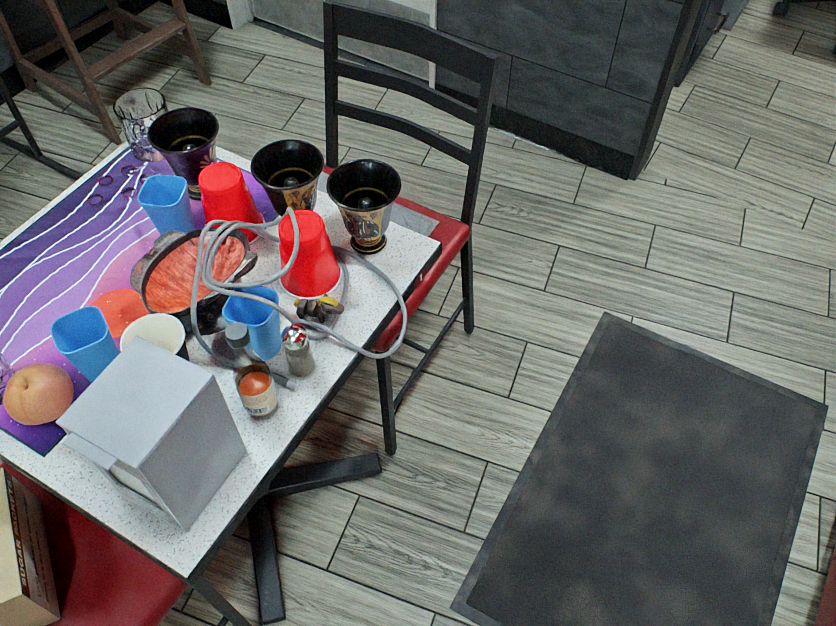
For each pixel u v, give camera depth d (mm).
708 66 2658
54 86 2381
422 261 1104
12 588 951
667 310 1989
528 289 2031
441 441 1750
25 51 2517
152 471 727
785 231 2167
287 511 1644
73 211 1163
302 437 948
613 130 2207
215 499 877
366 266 1098
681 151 2379
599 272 2069
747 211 2216
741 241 2145
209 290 1001
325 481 1643
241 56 2681
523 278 2054
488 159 2351
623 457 1721
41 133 2418
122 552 1109
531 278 2054
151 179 1068
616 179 2298
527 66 2208
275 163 1091
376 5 2457
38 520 1113
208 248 1009
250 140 2402
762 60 2681
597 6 1953
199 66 2516
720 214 2208
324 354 1002
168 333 956
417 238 1132
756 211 2216
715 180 2297
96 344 892
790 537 1611
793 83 2599
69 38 2106
